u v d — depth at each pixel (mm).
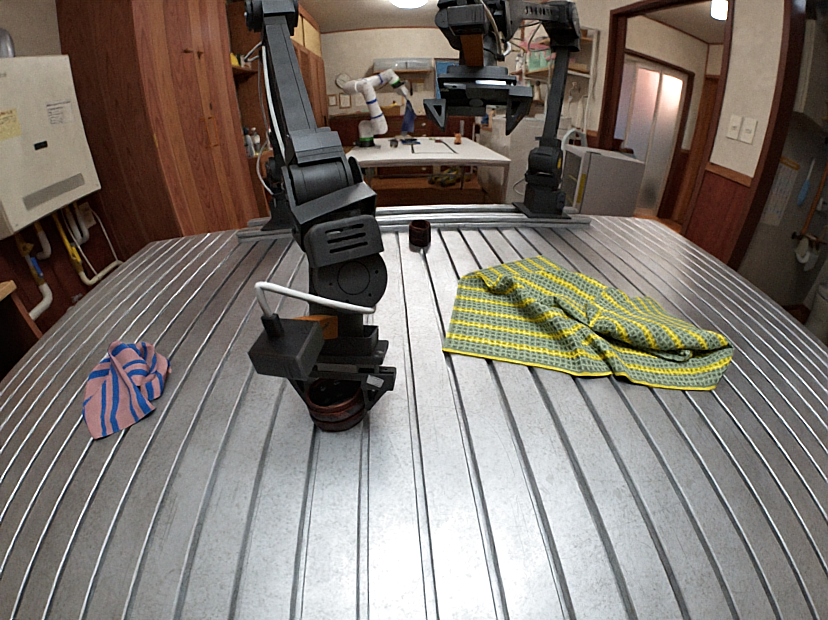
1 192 464
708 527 182
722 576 140
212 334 477
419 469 297
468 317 484
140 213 1159
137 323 492
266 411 344
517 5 324
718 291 533
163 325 486
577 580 181
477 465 286
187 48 1025
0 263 586
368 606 180
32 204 592
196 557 196
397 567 207
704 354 361
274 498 256
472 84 336
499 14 308
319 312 289
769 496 179
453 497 259
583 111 2171
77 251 974
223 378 386
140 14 690
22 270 688
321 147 272
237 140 1699
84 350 421
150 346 399
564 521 227
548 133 698
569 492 250
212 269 665
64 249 899
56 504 194
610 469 262
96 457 259
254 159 1941
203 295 569
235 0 1931
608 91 1798
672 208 3206
